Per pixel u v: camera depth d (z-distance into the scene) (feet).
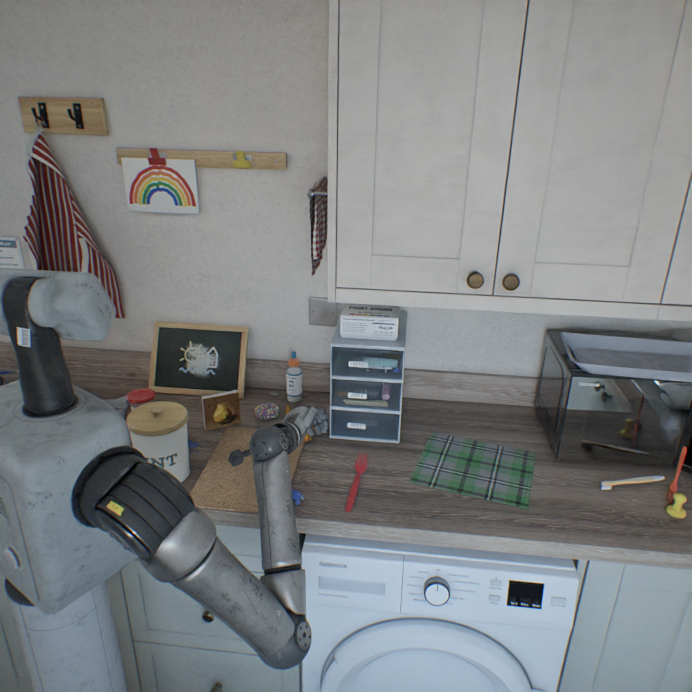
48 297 2.751
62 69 5.255
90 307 2.820
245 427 5.495
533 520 4.378
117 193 5.646
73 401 3.057
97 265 5.950
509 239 4.274
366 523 4.323
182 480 4.742
